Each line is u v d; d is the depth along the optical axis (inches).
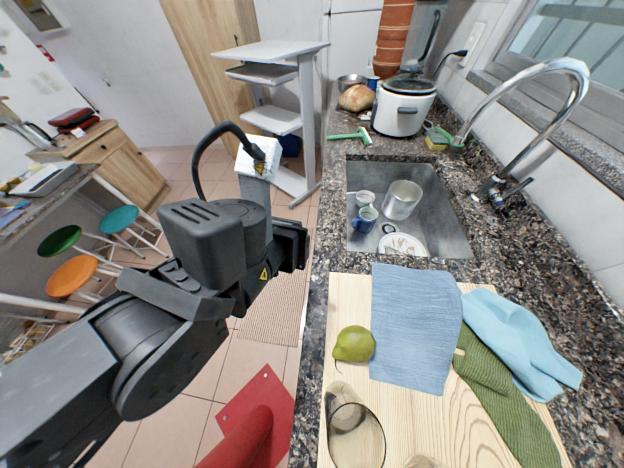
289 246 9.30
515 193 17.96
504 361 11.06
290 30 59.45
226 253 4.39
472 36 25.36
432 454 9.81
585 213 13.02
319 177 81.10
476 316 12.66
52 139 46.18
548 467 8.96
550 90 16.88
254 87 54.35
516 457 9.32
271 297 51.40
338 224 20.07
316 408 11.46
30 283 49.13
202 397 39.28
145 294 4.35
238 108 67.91
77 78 78.16
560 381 10.91
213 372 41.98
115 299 4.33
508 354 10.90
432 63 36.80
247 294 6.17
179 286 4.65
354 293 15.60
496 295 13.29
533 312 13.59
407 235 27.03
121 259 63.11
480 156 22.74
